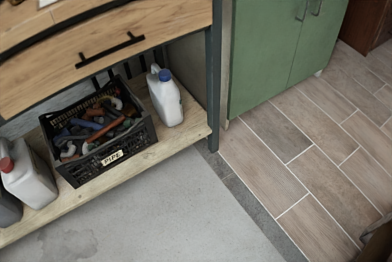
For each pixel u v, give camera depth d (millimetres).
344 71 1456
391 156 1089
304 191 1025
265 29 843
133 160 948
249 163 1118
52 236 945
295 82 1245
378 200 967
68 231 960
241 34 799
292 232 929
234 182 1070
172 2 526
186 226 969
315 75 1428
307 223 944
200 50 1035
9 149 764
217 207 1010
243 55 880
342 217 943
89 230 965
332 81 1403
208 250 911
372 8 1299
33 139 1028
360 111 1263
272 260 873
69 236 948
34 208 811
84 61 466
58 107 1222
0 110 455
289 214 973
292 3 818
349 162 1089
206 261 887
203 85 1183
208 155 1152
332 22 1049
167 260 893
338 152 1124
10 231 781
